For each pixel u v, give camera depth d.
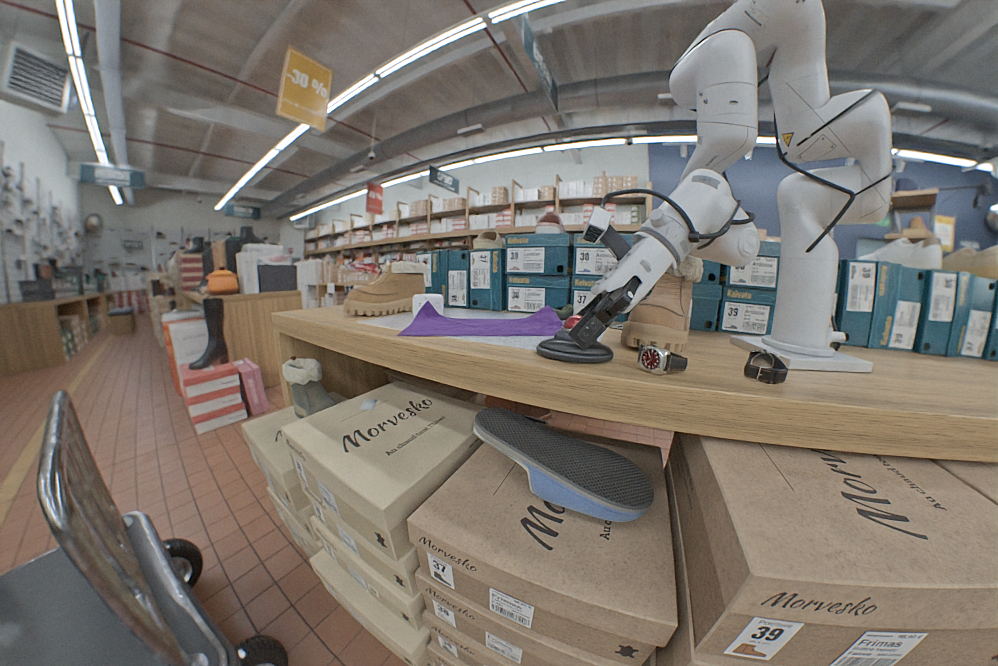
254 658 0.262
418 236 7.465
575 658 0.201
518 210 6.676
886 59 1.353
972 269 0.265
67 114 1.682
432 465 0.376
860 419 0.168
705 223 0.293
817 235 0.287
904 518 0.097
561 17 2.297
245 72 2.453
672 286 0.438
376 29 2.476
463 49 2.906
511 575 0.225
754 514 0.150
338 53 2.744
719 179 0.277
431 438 0.449
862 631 0.070
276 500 0.599
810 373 0.271
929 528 0.079
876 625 0.064
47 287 1.307
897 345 0.365
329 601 0.519
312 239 10.735
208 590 0.427
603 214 0.306
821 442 0.190
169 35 1.547
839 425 0.180
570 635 0.210
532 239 0.764
